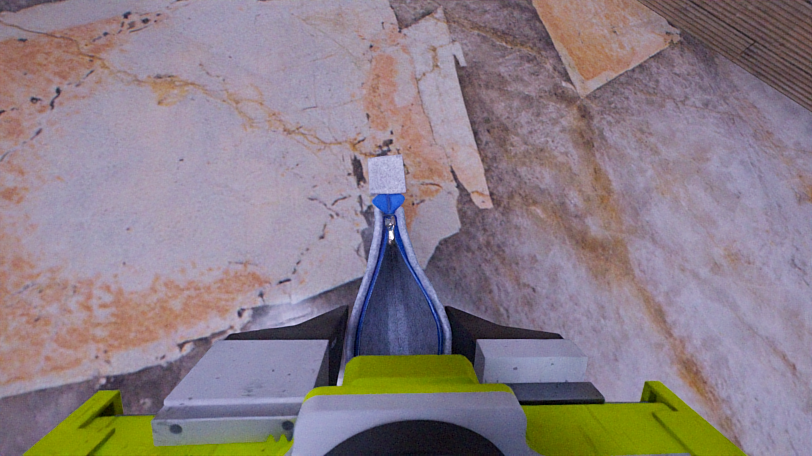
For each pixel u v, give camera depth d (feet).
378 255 0.571
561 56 1.052
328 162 0.880
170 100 0.898
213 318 0.744
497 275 0.824
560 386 0.372
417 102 0.958
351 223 0.834
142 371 0.702
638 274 0.853
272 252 0.798
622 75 1.048
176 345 0.722
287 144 0.886
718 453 0.296
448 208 0.867
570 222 0.882
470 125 0.949
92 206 0.797
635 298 0.833
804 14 0.921
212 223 0.807
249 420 0.273
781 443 0.758
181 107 0.895
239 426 0.273
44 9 0.953
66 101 0.874
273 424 0.276
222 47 0.962
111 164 0.832
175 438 0.270
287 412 0.280
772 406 0.781
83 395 0.682
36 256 0.754
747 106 1.049
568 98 1.005
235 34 0.980
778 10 0.948
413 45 1.019
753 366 0.806
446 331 0.530
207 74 0.932
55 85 0.885
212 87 0.920
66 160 0.826
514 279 0.824
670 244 0.885
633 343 0.800
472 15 1.075
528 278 0.827
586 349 0.787
